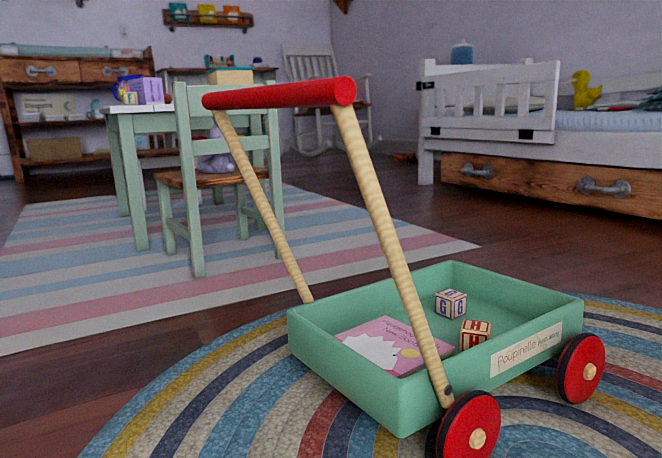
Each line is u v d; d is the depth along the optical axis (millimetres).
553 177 1910
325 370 696
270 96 500
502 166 2131
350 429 693
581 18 2539
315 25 4772
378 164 3588
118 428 721
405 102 3933
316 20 4766
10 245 1775
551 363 838
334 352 667
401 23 3839
